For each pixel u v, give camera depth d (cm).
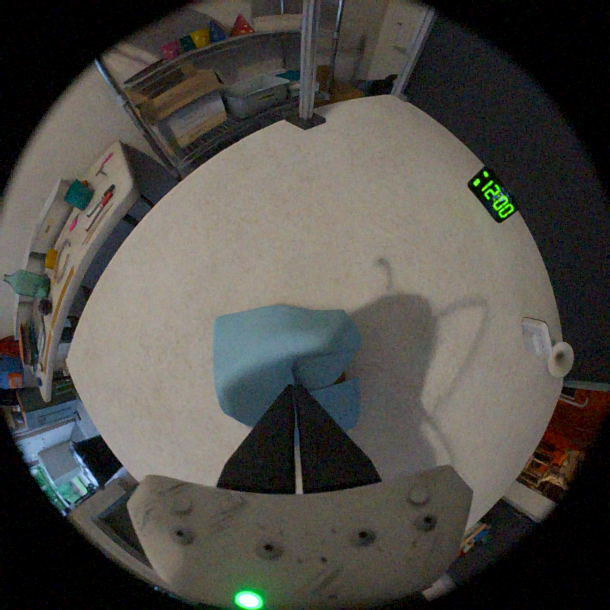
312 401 11.9
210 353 21.6
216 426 20.5
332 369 16.2
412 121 29.2
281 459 5.8
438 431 21.4
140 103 23.5
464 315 23.6
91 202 27.7
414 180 26.0
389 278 23.6
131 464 17.7
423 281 23.8
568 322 21.4
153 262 22.5
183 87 24.7
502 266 25.4
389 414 21.6
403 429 21.4
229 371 16.9
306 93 19.1
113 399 19.5
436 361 22.7
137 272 22.2
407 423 21.5
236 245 23.3
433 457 20.8
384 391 22.0
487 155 26.1
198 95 31.2
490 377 22.7
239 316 21.0
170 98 25.5
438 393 22.2
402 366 22.4
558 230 16.6
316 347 17.4
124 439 18.5
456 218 25.6
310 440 7.2
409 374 22.3
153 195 77.8
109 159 29.8
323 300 22.9
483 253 25.3
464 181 27.3
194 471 19.1
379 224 24.4
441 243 24.7
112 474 49.1
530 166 15.1
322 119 25.6
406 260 24.0
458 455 20.8
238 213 23.8
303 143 25.8
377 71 66.5
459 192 26.6
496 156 23.6
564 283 20.6
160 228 23.2
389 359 22.5
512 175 23.0
